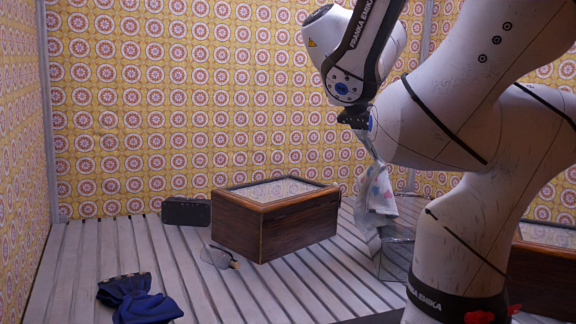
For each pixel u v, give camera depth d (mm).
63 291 818
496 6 391
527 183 473
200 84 1233
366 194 955
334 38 744
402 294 864
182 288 872
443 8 1419
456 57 434
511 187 478
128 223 1170
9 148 698
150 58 1167
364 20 592
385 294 861
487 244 486
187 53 1202
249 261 992
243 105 1295
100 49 1116
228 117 1285
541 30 382
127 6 1119
